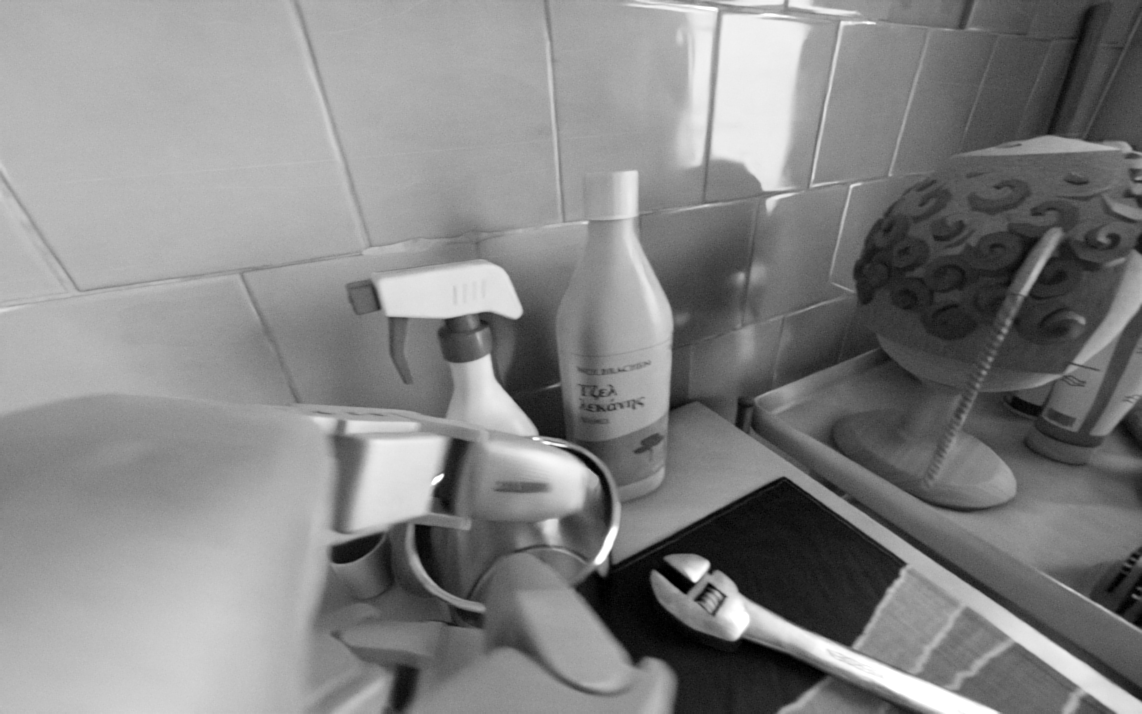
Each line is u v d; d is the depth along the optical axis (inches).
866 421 17.19
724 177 14.76
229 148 8.60
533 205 12.02
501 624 3.10
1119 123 25.29
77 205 7.95
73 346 8.72
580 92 11.35
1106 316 10.34
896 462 14.98
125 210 8.27
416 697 3.74
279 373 10.73
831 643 8.74
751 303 18.23
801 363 22.03
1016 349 10.98
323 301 10.51
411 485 3.50
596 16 10.77
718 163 14.40
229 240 9.19
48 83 7.22
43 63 7.11
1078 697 7.91
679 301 16.18
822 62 14.73
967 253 10.99
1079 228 9.59
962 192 11.27
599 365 10.61
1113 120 25.47
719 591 9.86
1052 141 10.63
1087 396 14.37
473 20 9.63
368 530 3.40
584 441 12.00
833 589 10.17
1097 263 9.48
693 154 13.78
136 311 8.96
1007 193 10.47
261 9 8.02
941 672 8.44
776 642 8.82
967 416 18.34
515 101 10.71
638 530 12.25
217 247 9.14
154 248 8.69
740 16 12.60
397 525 13.10
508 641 3.01
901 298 12.56
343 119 9.27
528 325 13.54
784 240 17.56
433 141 10.23
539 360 14.29
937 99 18.47
